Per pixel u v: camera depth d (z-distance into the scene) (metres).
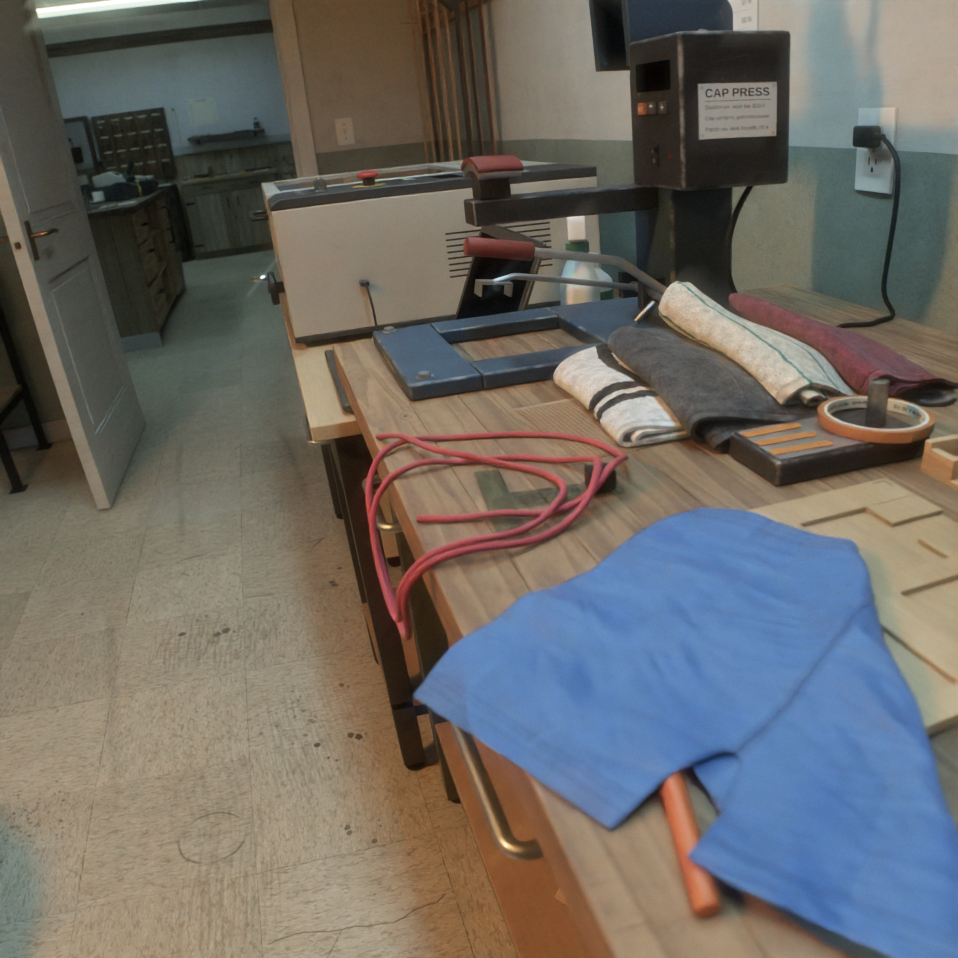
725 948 0.266
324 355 1.467
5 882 1.295
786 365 0.677
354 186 1.507
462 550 0.521
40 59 2.666
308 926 1.203
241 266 7.662
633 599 0.470
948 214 0.904
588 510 0.583
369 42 3.048
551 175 1.490
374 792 1.465
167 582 2.231
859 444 0.600
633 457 0.662
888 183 0.979
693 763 0.341
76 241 2.837
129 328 4.780
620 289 1.004
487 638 0.447
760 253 1.306
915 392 0.743
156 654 1.915
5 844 1.376
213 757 1.574
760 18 1.136
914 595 0.445
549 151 2.109
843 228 1.093
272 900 1.252
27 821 1.428
